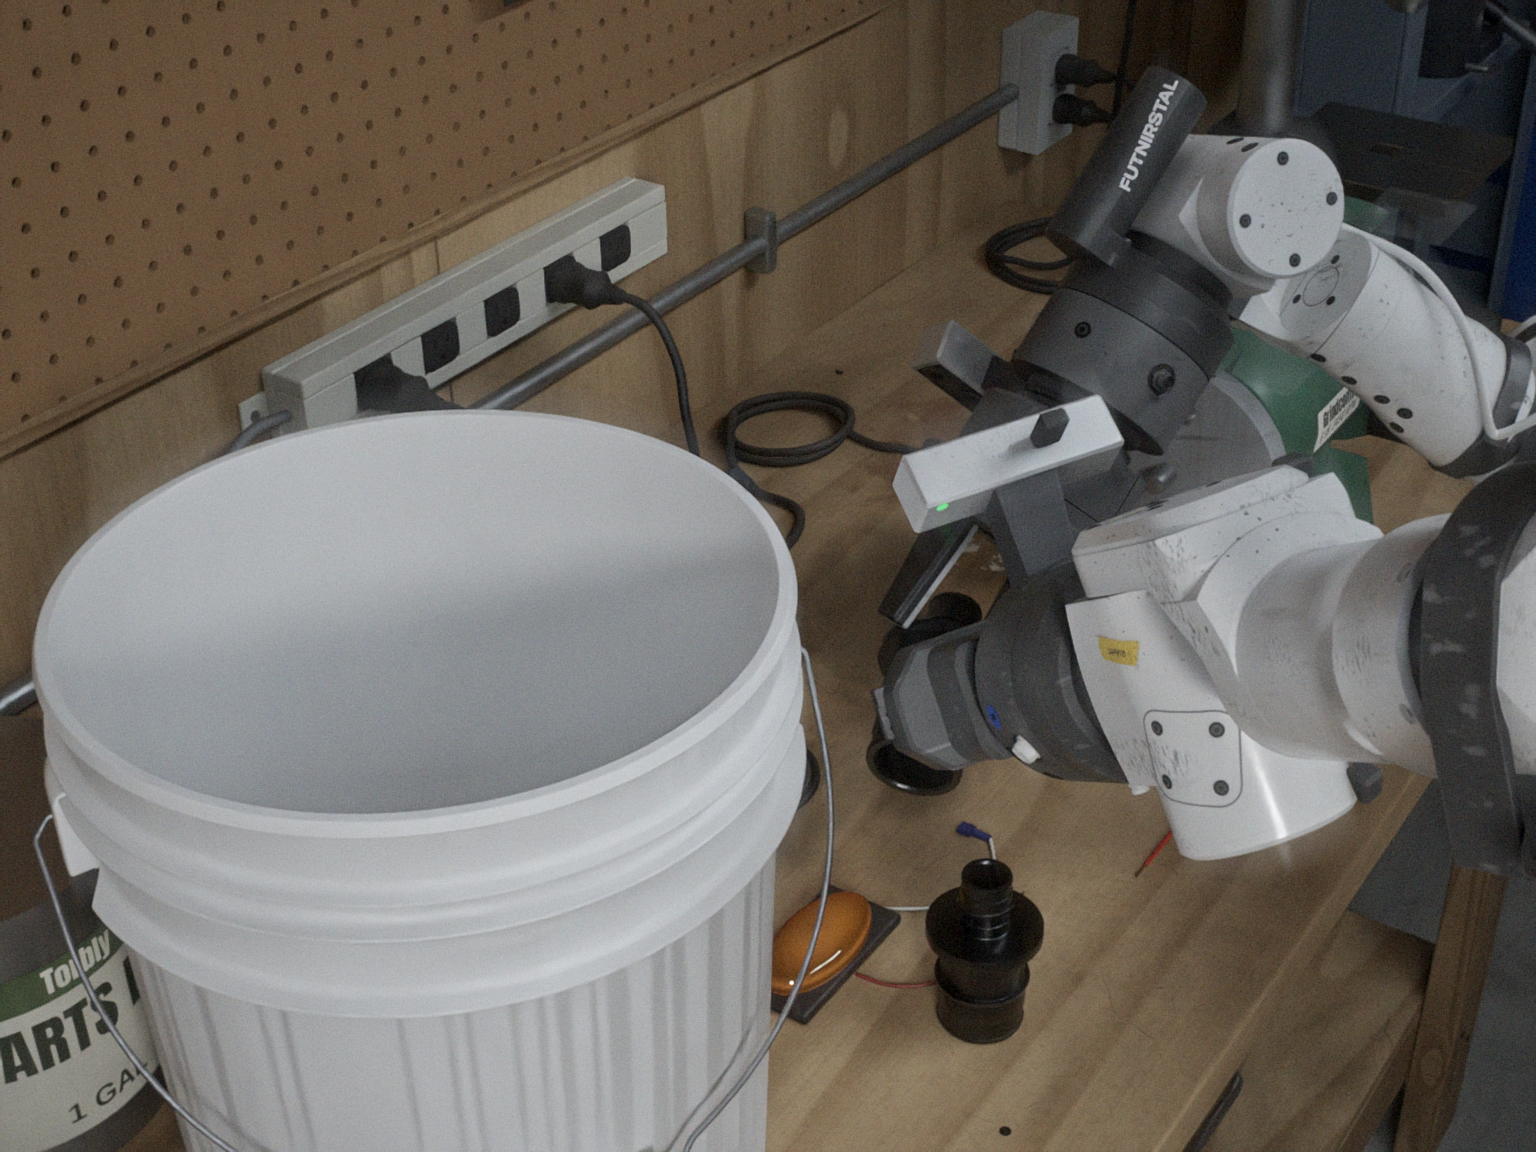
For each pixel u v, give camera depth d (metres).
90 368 1.171
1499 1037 2.369
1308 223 1.001
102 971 1.030
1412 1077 2.163
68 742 0.783
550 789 0.750
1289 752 0.650
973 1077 1.113
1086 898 1.230
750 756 0.821
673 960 0.837
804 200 1.789
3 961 0.983
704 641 0.986
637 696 1.037
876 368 1.798
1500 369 1.096
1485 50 2.141
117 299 1.172
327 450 0.979
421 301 1.391
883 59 1.829
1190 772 0.720
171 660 0.957
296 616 1.009
